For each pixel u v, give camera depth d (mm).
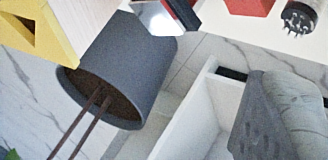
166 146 1497
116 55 1497
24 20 559
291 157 82
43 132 3211
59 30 479
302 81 99
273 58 1475
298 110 91
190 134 1610
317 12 447
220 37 1526
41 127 3149
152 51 1554
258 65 1539
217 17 572
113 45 1514
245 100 102
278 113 91
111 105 1648
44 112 2892
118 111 1659
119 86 1460
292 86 96
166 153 1509
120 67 1483
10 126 3513
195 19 492
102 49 1505
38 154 3717
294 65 1451
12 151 1310
